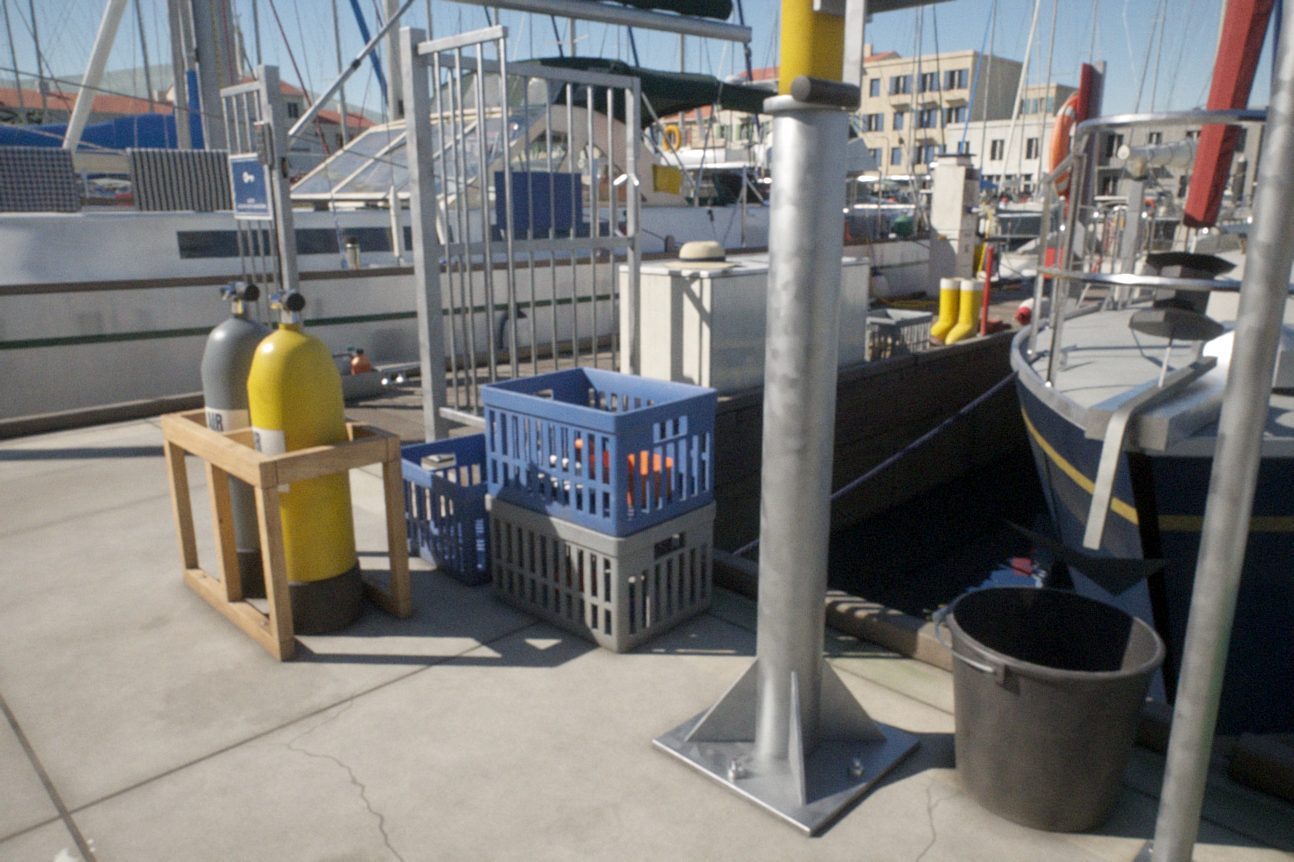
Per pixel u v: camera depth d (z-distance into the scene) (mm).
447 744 1432
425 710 1528
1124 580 1716
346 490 1799
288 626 1685
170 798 1304
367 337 4713
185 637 1787
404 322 4815
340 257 5005
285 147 3557
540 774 1356
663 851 1194
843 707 1402
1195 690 1044
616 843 1210
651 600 1753
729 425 3677
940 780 1338
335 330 4602
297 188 7345
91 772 1364
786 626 1322
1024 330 4045
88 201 4388
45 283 3869
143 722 1495
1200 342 2312
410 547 2218
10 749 1422
